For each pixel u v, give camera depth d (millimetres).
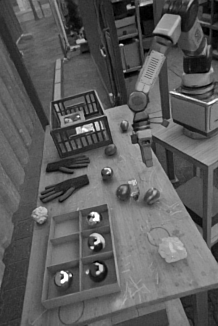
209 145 1262
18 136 1173
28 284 791
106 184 1082
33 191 2518
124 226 884
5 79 1240
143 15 6230
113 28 1532
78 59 6438
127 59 3250
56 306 716
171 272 725
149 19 6029
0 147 947
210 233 1469
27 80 1539
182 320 1223
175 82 3931
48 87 5120
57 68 5977
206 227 1420
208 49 1117
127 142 1314
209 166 1154
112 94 2993
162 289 694
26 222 2195
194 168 1910
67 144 1409
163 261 755
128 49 3184
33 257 864
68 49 7490
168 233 826
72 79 5223
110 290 704
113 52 1621
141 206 941
